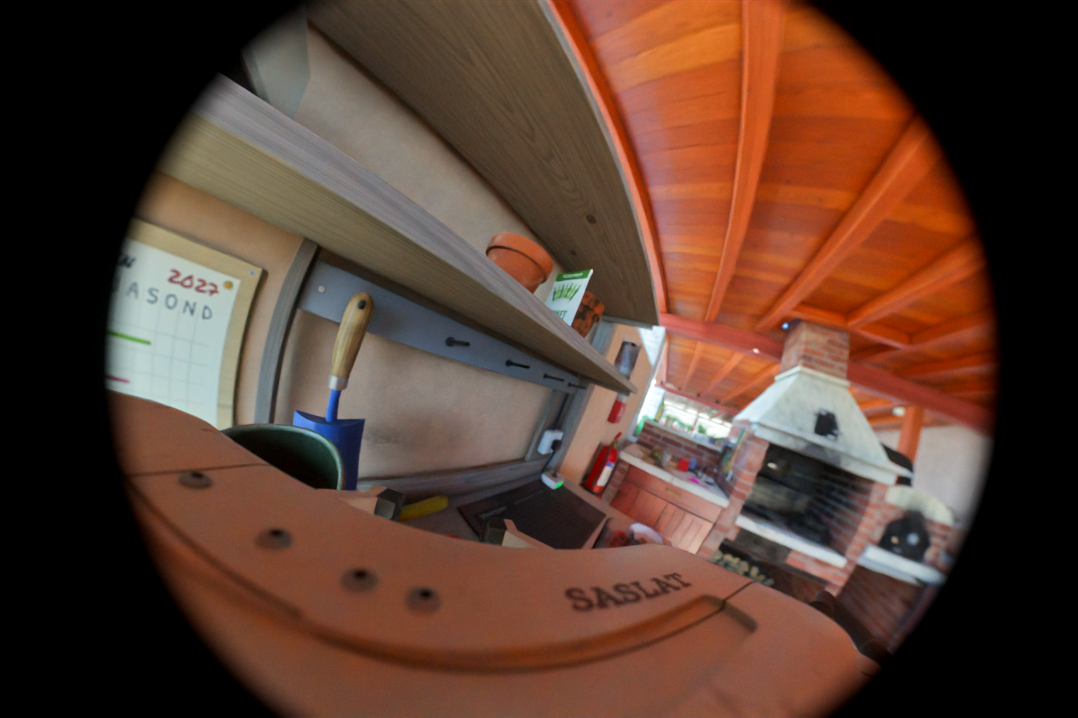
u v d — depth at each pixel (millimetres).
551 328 195
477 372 442
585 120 148
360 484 252
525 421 637
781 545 728
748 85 211
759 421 1046
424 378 346
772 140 353
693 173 698
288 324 138
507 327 283
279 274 131
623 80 396
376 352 265
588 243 390
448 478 406
